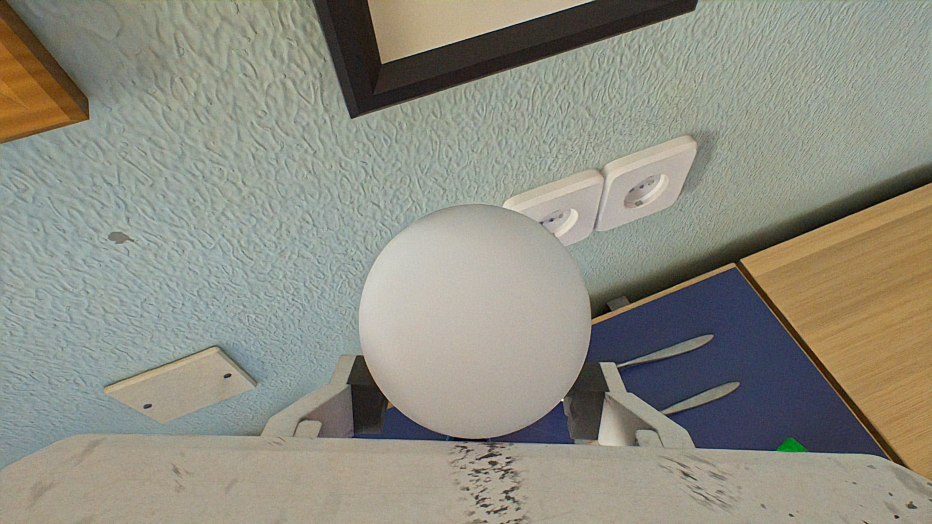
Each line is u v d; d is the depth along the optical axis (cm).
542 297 12.0
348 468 11.9
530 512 11.0
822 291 60.8
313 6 24.1
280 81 26.4
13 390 36.6
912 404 54.1
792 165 55.8
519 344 11.8
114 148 25.8
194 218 30.9
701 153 46.9
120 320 35.2
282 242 35.3
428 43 27.0
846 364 56.4
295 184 31.8
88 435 12.6
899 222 65.2
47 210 27.0
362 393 16.1
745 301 60.4
